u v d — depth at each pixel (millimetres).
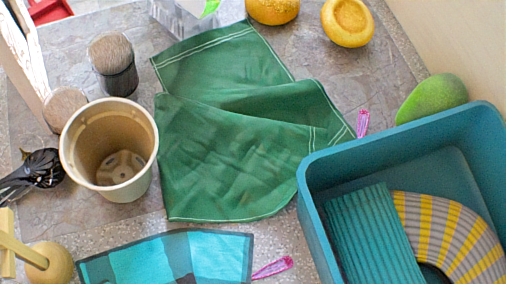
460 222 417
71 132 411
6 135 495
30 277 400
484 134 433
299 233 445
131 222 450
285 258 431
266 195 458
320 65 540
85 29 566
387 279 386
